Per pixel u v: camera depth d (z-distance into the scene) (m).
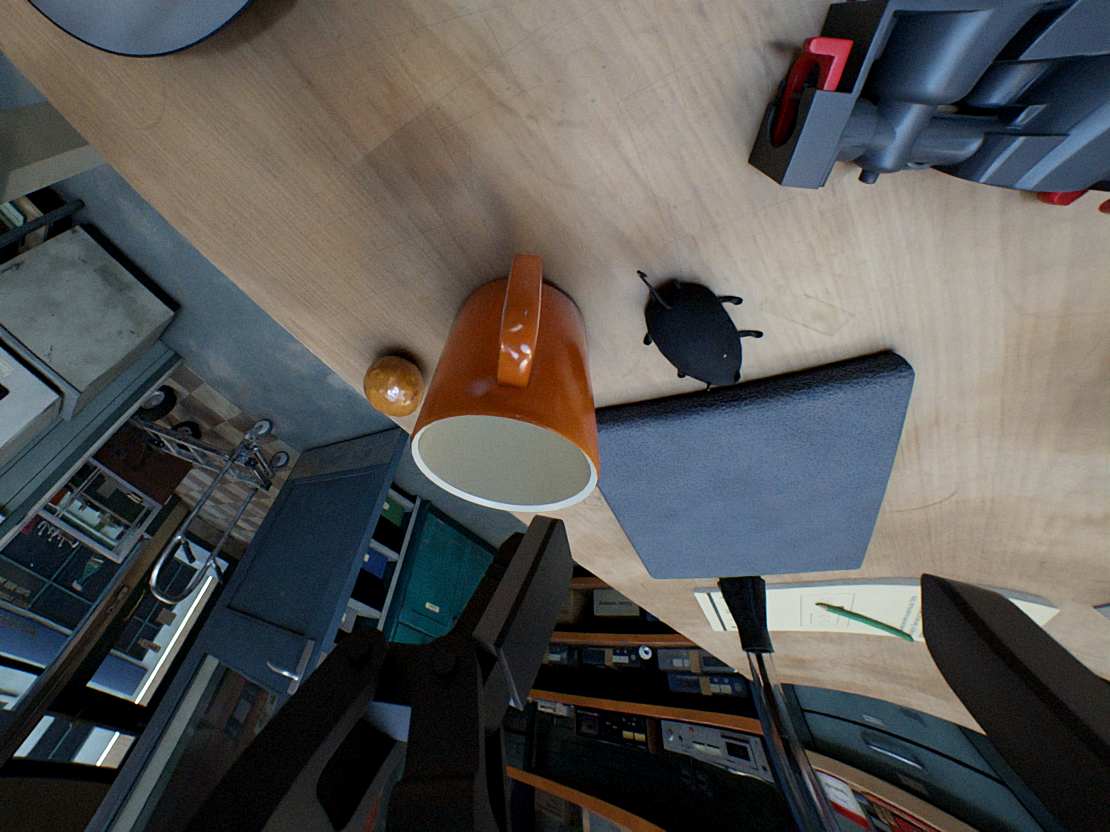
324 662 0.064
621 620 2.076
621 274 0.185
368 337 0.259
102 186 1.382
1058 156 0.090
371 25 0.147
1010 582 0.256
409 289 0.224
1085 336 0.138
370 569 1.847
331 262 0.227
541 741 1.945
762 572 0.299
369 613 1.675
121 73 0.186
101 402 1.620
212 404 2.257
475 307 0.187
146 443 2.275
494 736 0.058
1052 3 0.077
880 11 0.085
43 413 1.145
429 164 0.176
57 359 1.204
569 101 0.146
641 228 0.169
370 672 0.060
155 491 2.629
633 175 0.156
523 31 0.136
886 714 1.071
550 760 1.841
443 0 0.136
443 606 1.920
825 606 0.343
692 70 0.129
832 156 0.108
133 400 1.722
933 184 0.123
